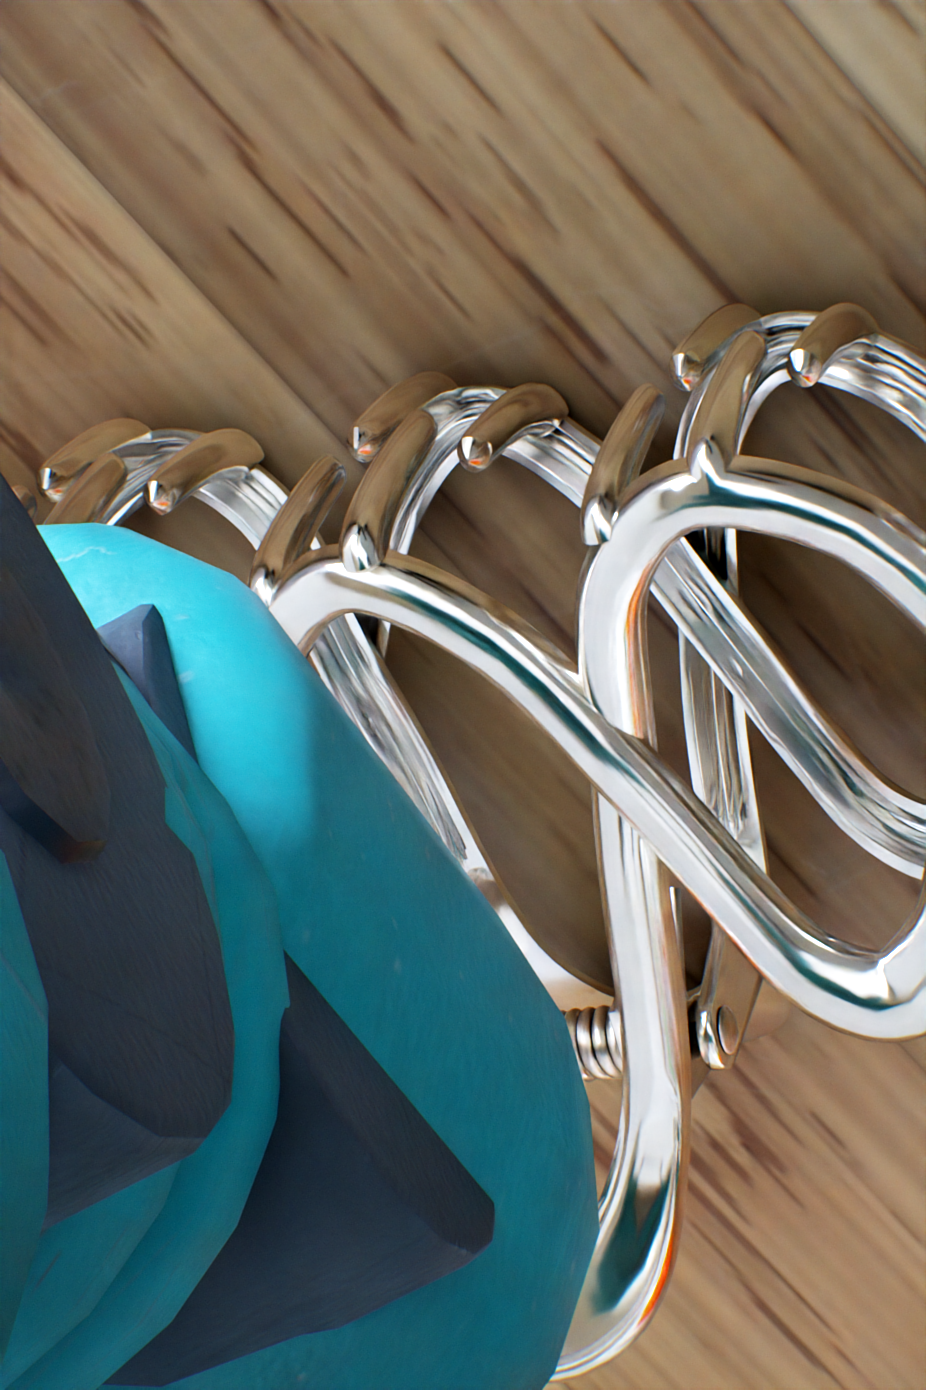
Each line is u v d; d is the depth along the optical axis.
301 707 0.100
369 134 0.215
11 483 0.236
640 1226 0.212
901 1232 0.250
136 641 0.099
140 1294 0.089
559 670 0.200
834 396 0.216
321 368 0.225
